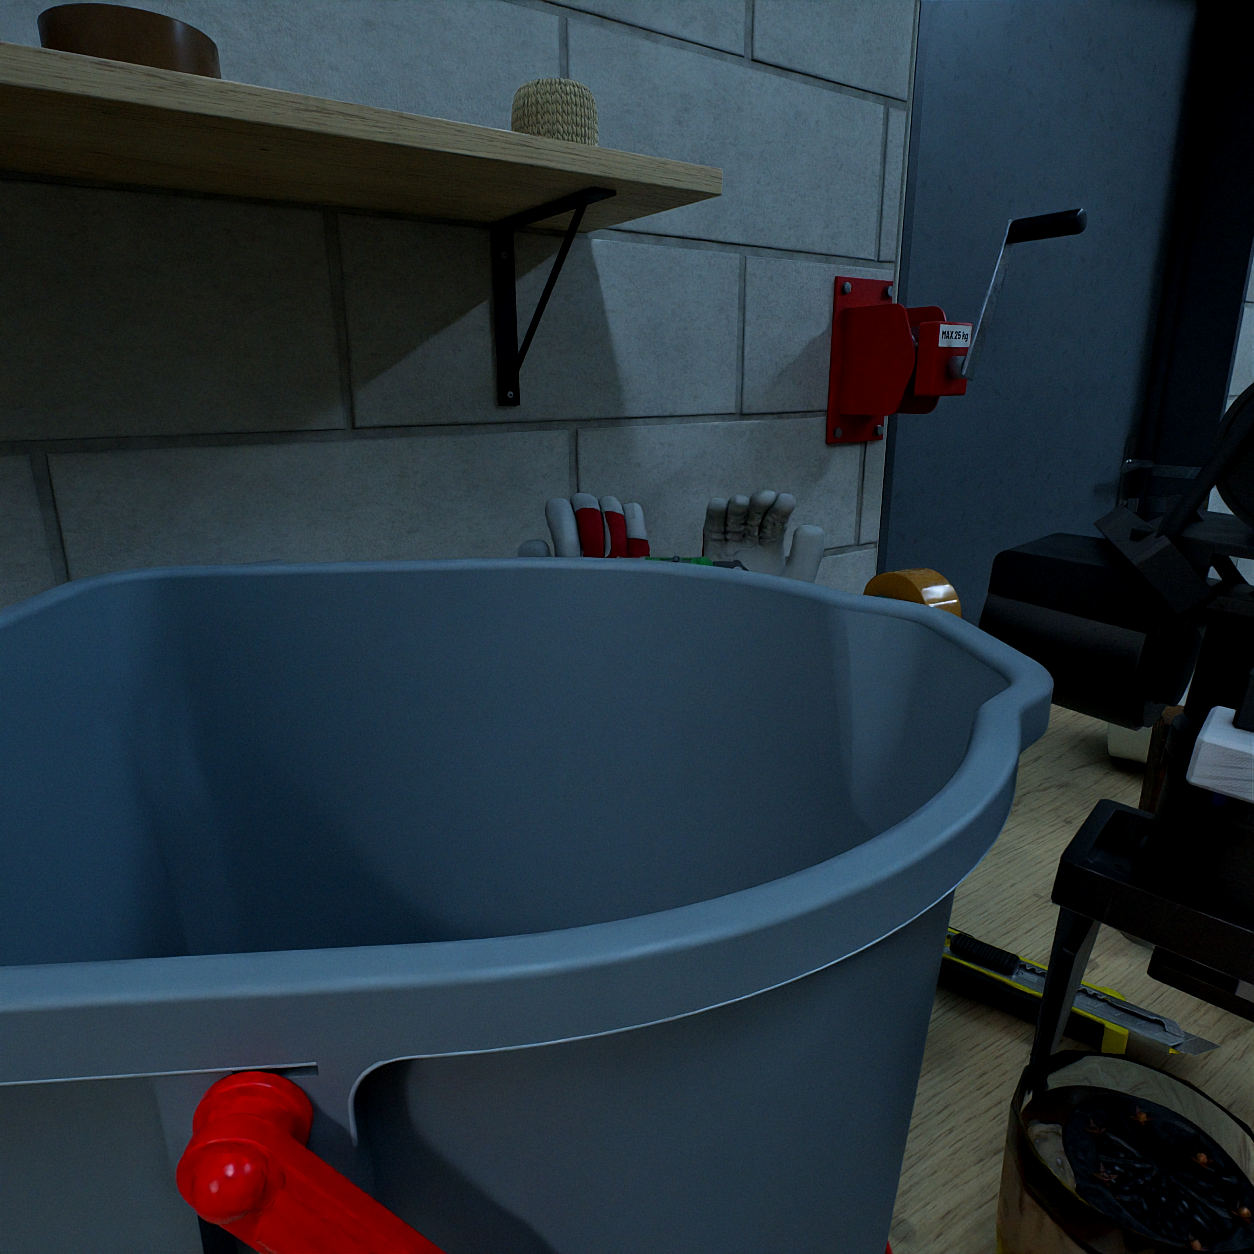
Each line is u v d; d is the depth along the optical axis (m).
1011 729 0.199
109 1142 0.132
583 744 0.415
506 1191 0.142
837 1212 0.186
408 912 0.433
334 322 0.765
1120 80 1.647
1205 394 1.903
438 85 0.771
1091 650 0.302
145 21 0.511
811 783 0.344
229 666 0.396
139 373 0.686
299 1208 0.114
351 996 0.117
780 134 1.008
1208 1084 0.419
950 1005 0.474
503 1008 0.120
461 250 0.816
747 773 0.375
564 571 0.396
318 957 0.122
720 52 0.937
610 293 0.922
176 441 0.714
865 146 1.091
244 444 0.744
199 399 0.715
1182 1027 0.456
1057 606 0.311
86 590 0.359
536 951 0.123
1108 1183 0.281
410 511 0.844
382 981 0.117
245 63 0.681
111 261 0.659
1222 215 1.822
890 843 0.151
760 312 1.050
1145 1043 0.429
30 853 0.304
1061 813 0.683
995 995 0.468
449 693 0.407
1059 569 0.308
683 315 0.984
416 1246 0.123
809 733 0.343
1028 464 1.760
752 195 1.003
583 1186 0.145
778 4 0.965
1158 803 0.313
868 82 1.070
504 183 0.663
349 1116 0.123
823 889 0.137
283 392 0.752
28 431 0.652
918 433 1.527
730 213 0.991
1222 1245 0.266
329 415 0.779
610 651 0.401
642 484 1.004
